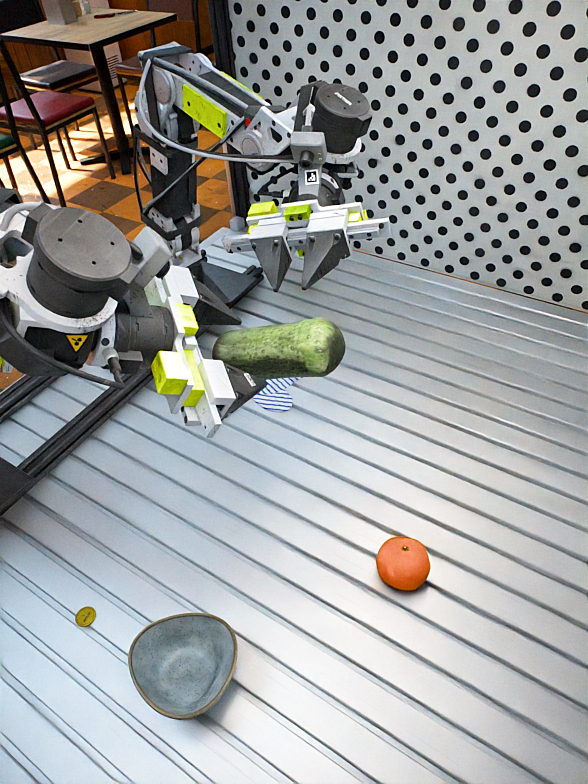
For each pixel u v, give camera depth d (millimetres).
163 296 497
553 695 617
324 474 836
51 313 378
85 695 634
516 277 1111
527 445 853
